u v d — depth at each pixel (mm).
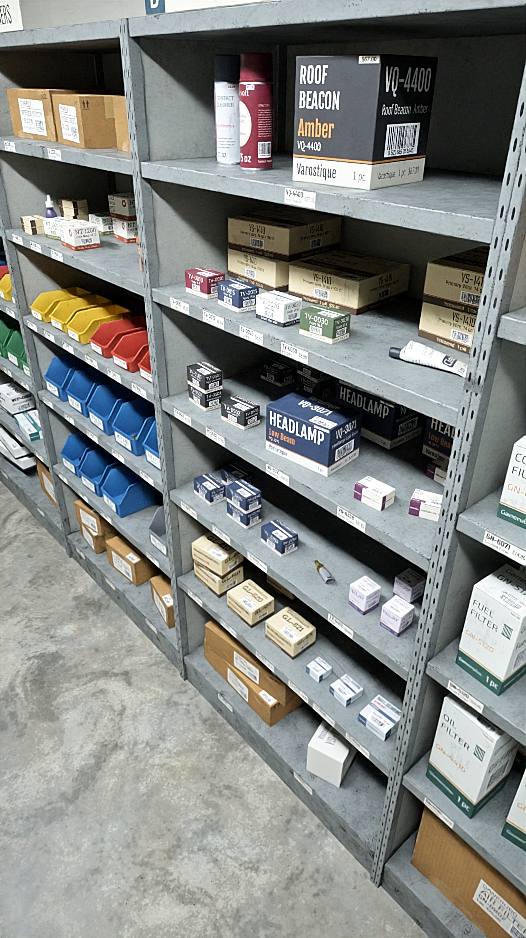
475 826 1333
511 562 1353
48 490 3005
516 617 1065
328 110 1033
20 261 2198
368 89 973
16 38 1611
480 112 1221
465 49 1201
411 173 1109
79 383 2313
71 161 1614
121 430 2090
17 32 1597
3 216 2096
